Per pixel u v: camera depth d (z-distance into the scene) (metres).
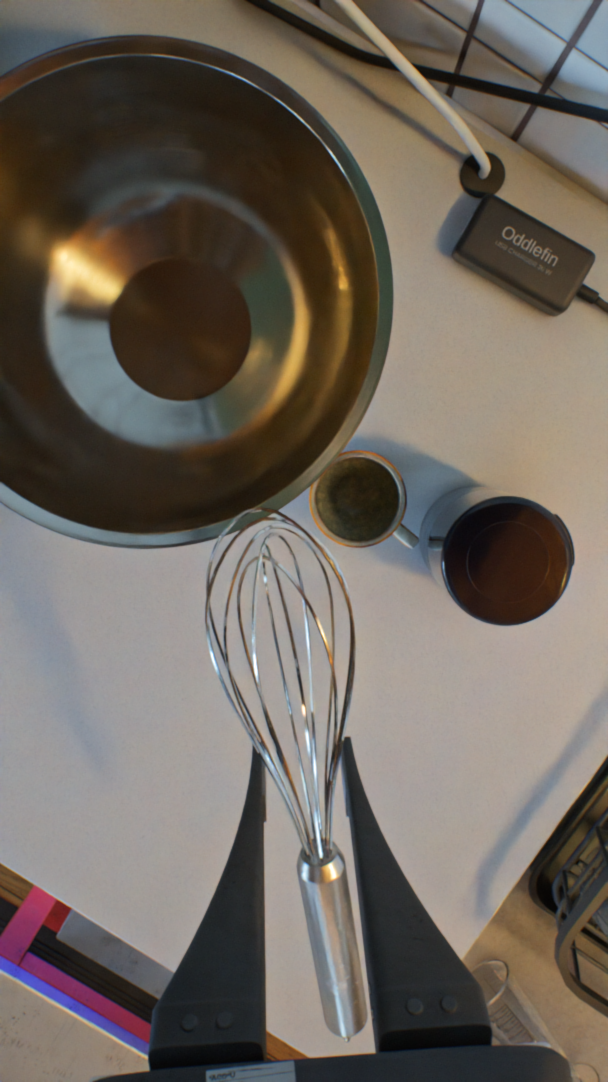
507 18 0.484
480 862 0.670
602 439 0.640
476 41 0.527
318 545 0.291
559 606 0.651
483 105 0.596
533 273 0.602
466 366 0.636
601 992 0.754
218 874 0.674
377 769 0.665
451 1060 0.229
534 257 0.601
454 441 0.641
